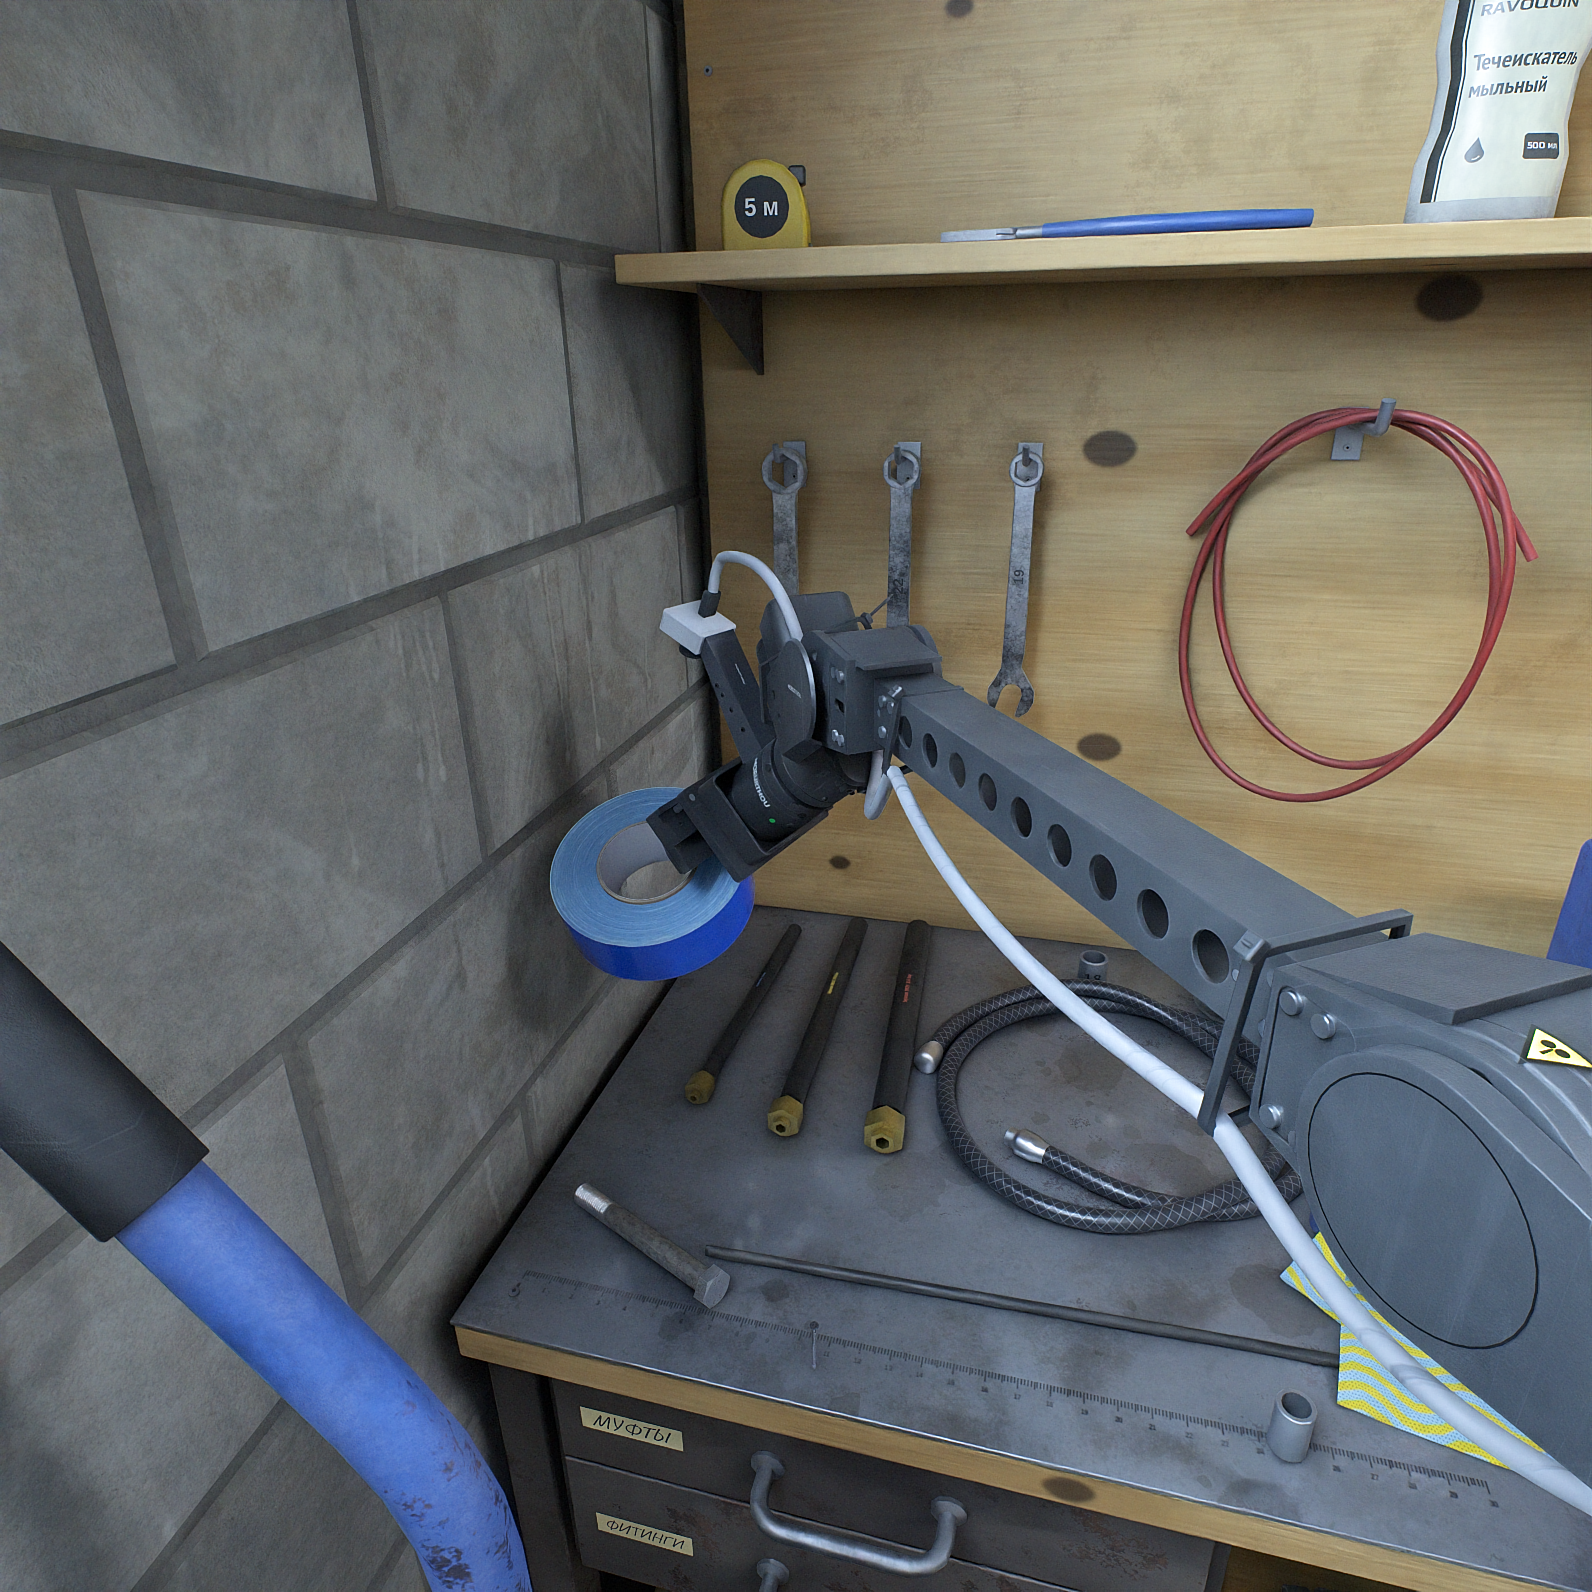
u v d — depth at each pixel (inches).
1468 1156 7.69
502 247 26.75
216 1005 19.47
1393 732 37.02
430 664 25.01
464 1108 28.39
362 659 22.60
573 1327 26.83
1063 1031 38.04
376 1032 24.33
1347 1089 8.73
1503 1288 7.57
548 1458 30.18
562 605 31.25
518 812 29.78
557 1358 26.57
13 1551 16.47
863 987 40.82
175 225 17.18
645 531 36.68
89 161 15.81
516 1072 31.05
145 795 17.55
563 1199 30.88
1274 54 30.46
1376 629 35.84
